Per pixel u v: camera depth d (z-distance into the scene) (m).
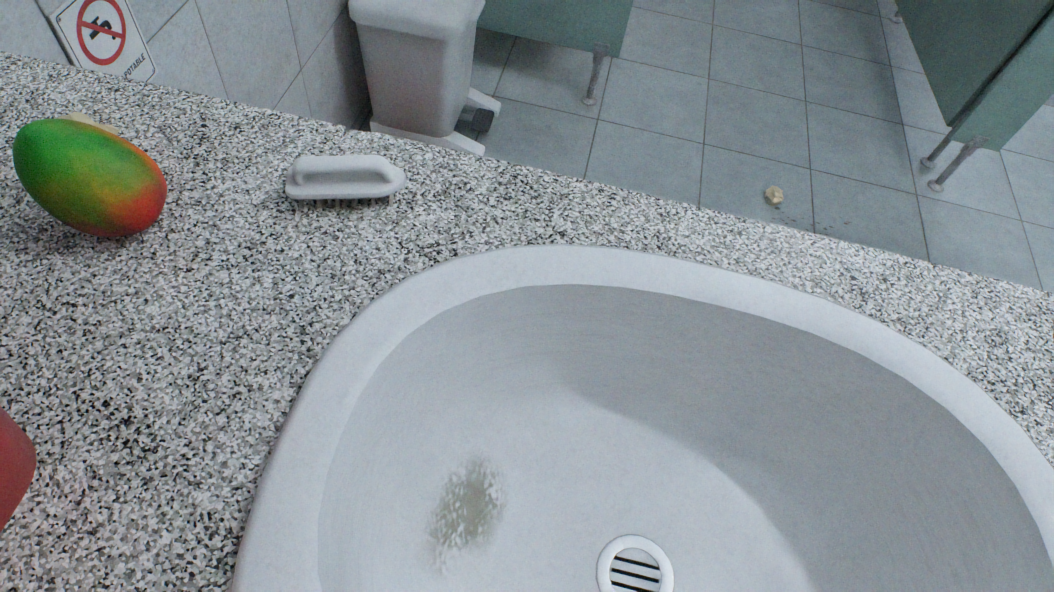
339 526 0.357
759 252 0.466
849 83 1.979
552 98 1.803
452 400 0.476
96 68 0.756
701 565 0.467
